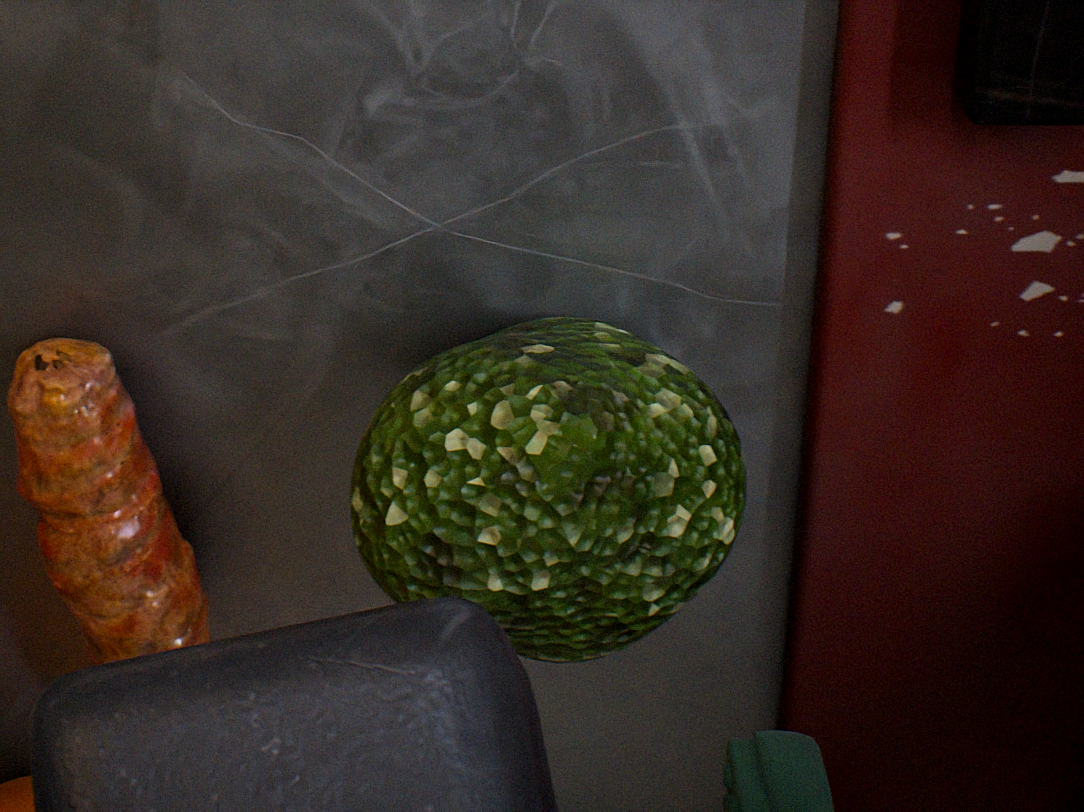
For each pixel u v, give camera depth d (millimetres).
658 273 411
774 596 442
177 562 420
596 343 396
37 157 402
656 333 417
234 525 436
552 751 459
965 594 432
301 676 107
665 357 397
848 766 450
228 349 419
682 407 386
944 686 441
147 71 395
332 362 420
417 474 378
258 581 441
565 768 461
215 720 106
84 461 403
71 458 402
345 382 422
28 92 397
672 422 383
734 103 397
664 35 391
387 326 417
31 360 404
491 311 415
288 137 400
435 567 377
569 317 410
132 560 410
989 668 439
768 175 403
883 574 430
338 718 106
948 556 428
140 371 421
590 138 400
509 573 374
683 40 392
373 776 104
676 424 384
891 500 423
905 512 424
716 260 410
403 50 393
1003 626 435
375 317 416
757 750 275
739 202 405
